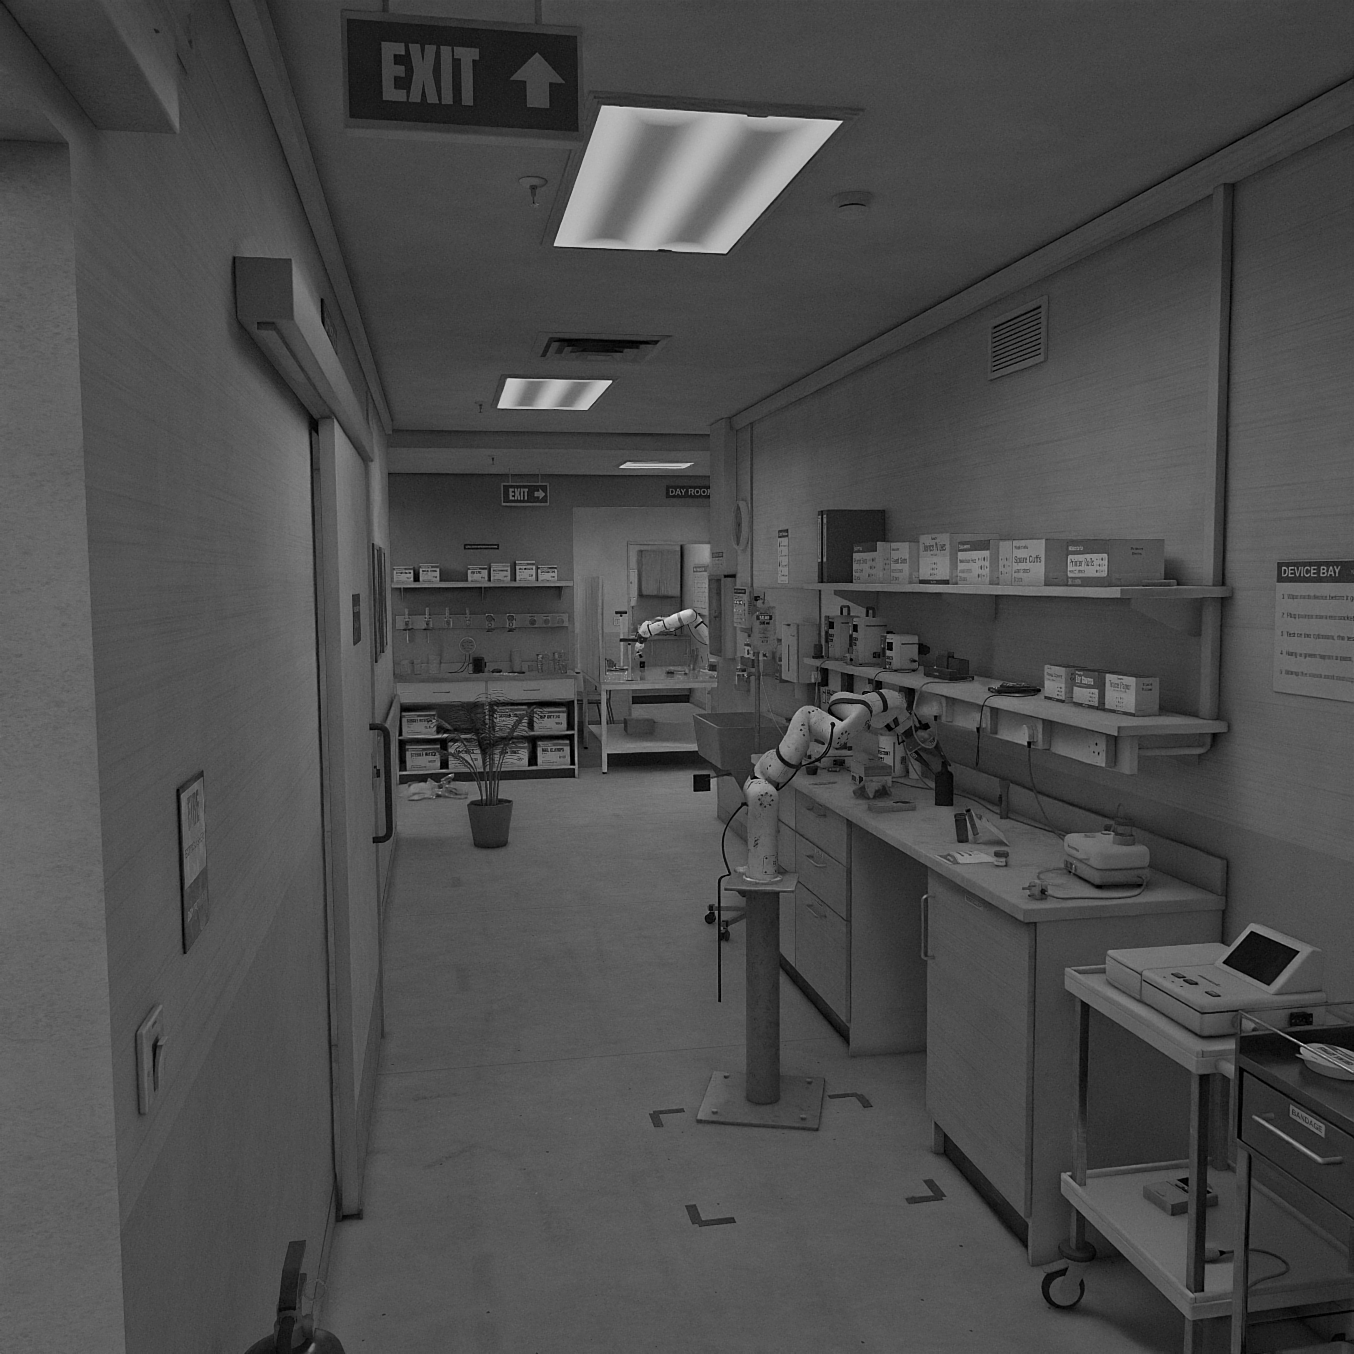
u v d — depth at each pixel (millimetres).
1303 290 2701
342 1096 3221
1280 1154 2033
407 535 10389
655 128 2724
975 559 3835
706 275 4104
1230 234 2931
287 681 2518
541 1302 2870
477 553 10511
